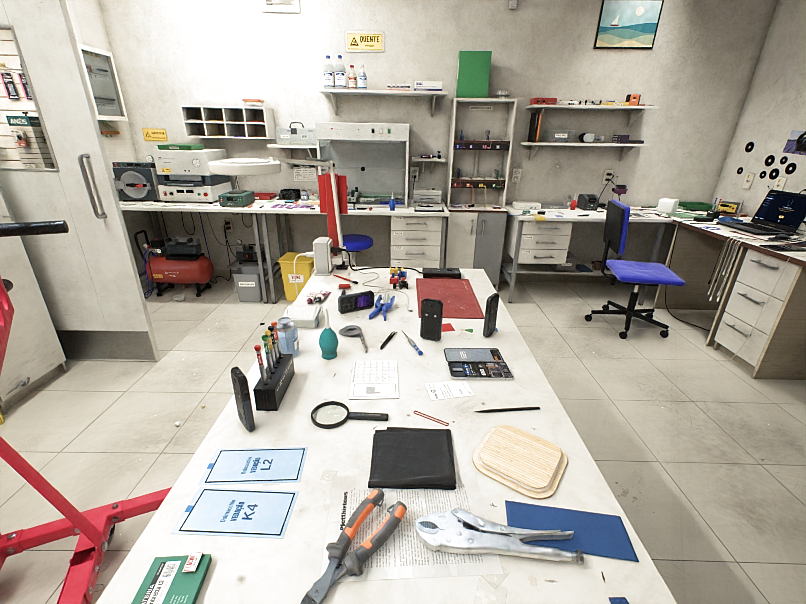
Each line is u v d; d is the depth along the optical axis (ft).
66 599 3.709
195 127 11.110
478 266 11.796
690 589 4.292
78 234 7.168
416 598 1.708
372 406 2.887
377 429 2.665
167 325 9.773
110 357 8.174
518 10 10.197
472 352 3.611
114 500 5.185
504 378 3.217
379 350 3.629
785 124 9.820
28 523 4.881
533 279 13.062
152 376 7.763
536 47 10.510
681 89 10.881
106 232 7.150
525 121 11.206
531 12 10.213
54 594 4.152
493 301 3.754
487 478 2.303
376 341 3.785
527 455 2.411
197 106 10.394
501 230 11.366
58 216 7.044
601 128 11.268
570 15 10.235
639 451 6.132
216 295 11.585
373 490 2.105
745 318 8.245
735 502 5.320
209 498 2.149
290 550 1.892
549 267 12.363
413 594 1.722
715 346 9.077
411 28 10.359
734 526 4.995
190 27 10.390
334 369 3.328
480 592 1.734
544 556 1.844
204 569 1.766
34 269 7.436
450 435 2.586
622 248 8.943
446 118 11.186
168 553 1.873
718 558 4.616
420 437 2.561
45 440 6.155
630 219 10.315
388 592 1.728
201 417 6.680
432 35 10.417
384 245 12.643
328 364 3.397
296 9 10.185
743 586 4.337
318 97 11.000
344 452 2.470
